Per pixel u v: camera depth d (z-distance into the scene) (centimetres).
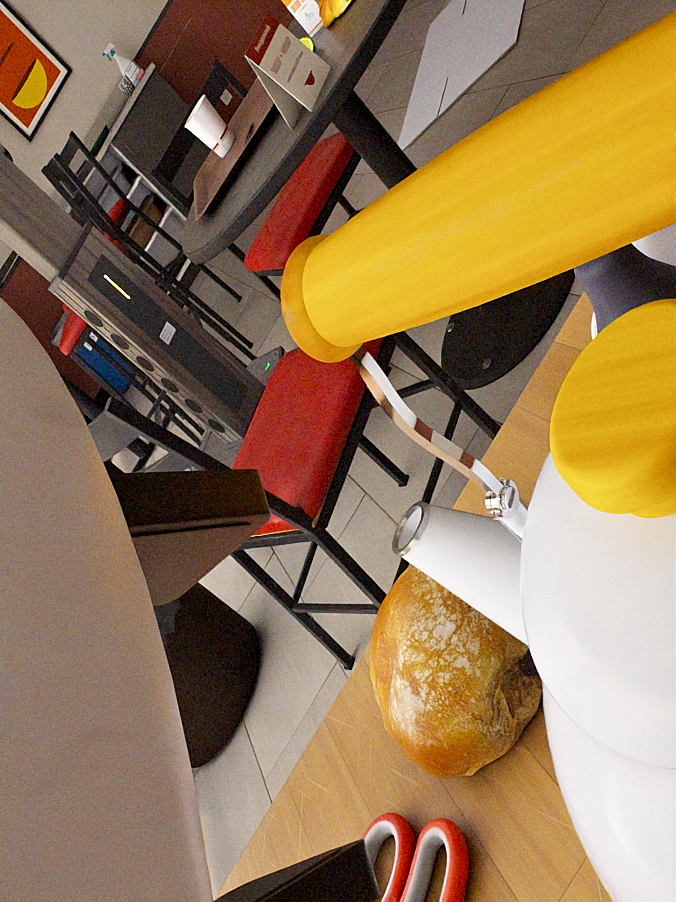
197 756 210.3
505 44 285.3
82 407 398.1
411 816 40.2
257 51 135.4
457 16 347.4
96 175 546.5
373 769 44.1
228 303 437.5
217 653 206.9
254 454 161.6
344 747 47.1
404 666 36.8
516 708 36.2
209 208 167.2
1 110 516.9
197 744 207.6
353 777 45.2
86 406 398.3
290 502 139.2
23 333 5.2
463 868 35.2
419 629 36.7
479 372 194.6
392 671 38.6
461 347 206.1
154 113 505.0
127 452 463.9
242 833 186.7
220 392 226.3
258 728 203.1
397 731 37.8
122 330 211.0
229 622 215.1
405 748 38.0
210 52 554.3
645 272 34.3
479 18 322.8
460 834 36.2
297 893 6.1
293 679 200.6
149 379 335.1
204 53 553.1
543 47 260.0
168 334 218.4
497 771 37.1
